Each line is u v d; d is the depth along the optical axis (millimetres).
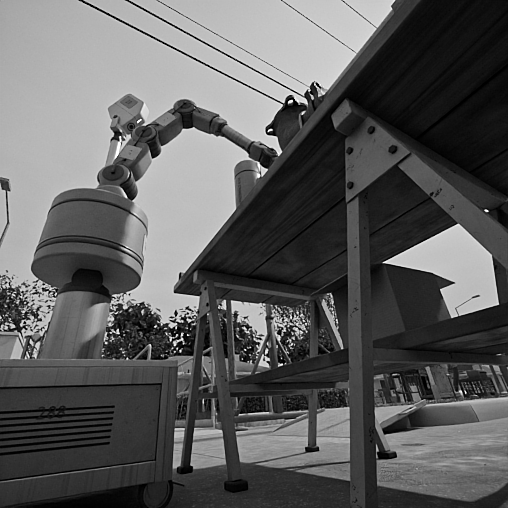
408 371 4575
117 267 963
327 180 849
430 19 508
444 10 498
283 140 1034
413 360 590
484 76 605
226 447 864
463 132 729
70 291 906
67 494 582
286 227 1050
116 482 623
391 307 735
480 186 853
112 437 658
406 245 1234
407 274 801
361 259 566
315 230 1081
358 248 571
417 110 665
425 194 938
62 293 909
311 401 1481
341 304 896
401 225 1092
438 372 4039
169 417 722
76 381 672
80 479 600
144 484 654
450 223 1104
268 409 6041
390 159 540
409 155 511
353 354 534
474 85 621
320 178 839
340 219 1029
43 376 649
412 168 501
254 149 1378
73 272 973
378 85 607
